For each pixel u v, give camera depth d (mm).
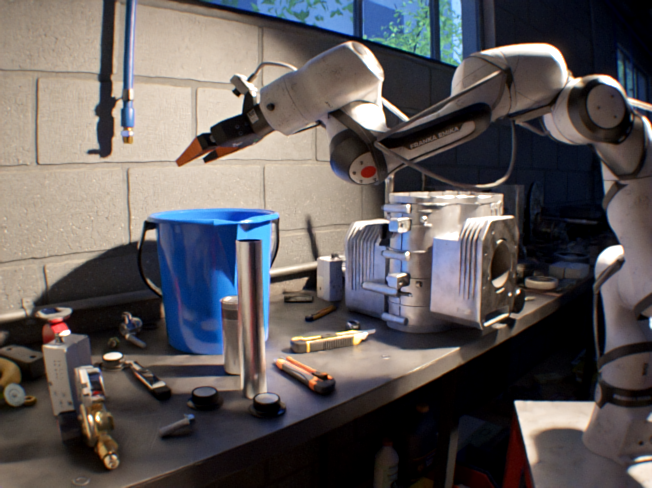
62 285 1023
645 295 732
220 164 1285
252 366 768
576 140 776
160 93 1142
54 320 864
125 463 569
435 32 1976
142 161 1131
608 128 692
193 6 1169
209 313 947
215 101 1251
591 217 2647
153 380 800
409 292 1098
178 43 1156
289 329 1131
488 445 1972
